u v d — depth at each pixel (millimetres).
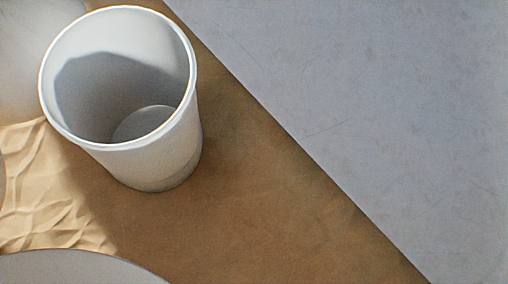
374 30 512
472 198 472
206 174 492
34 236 489
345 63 507
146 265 477
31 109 473
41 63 461
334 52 510
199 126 472
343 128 493
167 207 488
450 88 495
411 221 471
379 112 494
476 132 484
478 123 486
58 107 438
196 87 511
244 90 508
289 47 514
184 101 413
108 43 455
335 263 467
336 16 518
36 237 489
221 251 476
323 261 468
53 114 425
